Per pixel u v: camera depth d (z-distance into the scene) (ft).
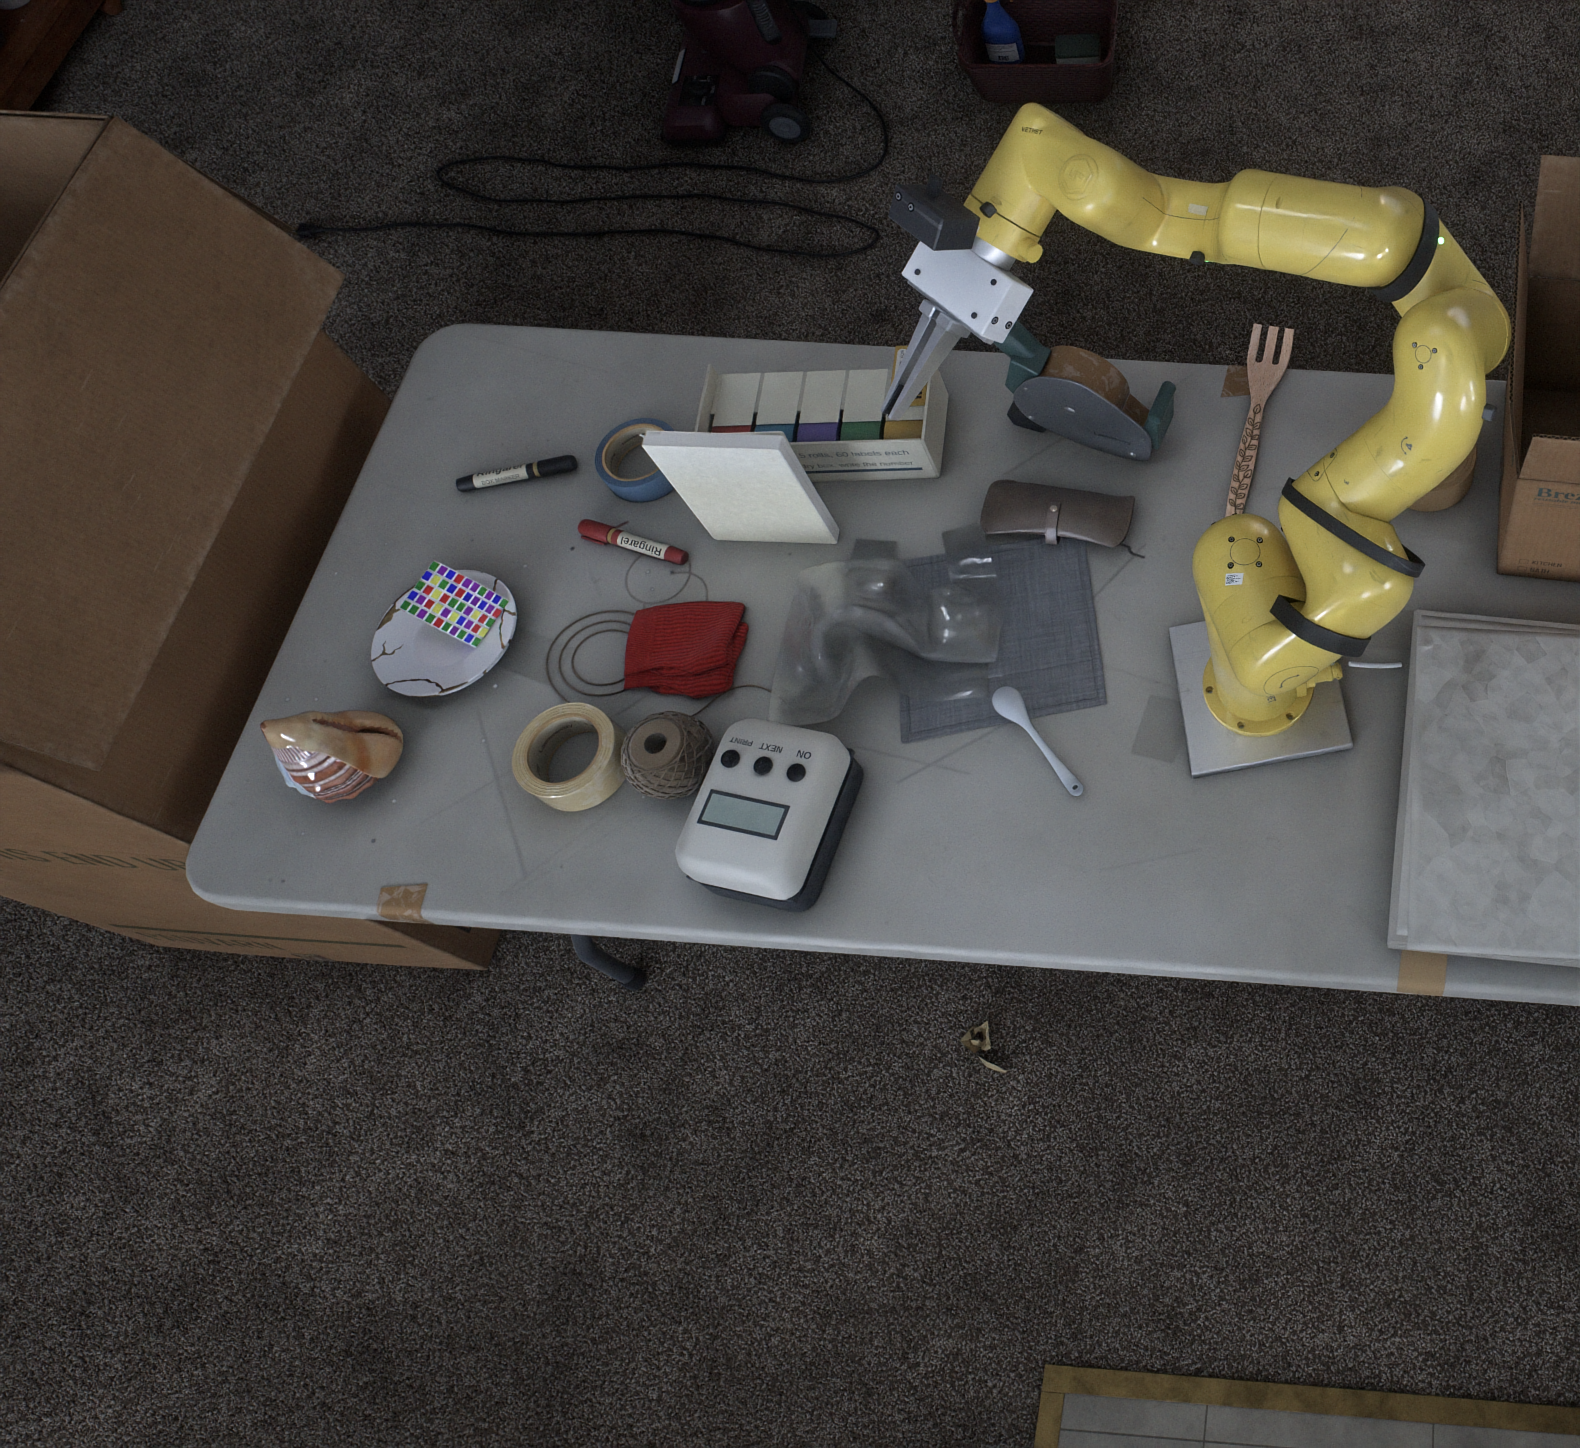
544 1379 6.391
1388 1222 6.669
